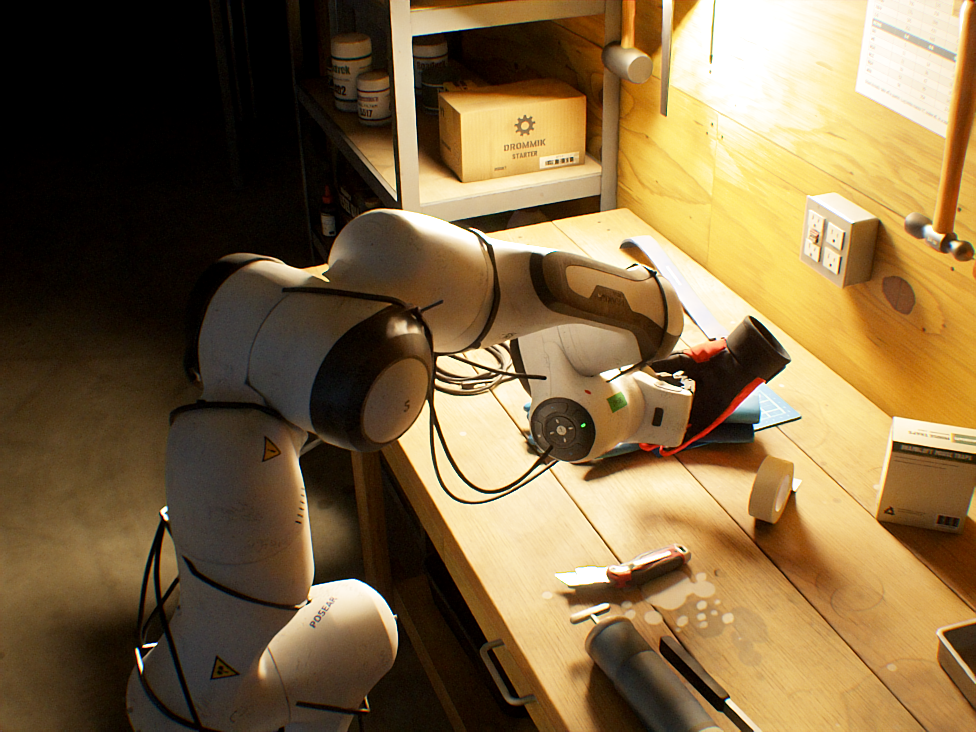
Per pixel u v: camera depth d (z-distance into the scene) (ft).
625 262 6.678
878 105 4.833
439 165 7.568
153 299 12.798
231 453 2.599
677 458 4.987
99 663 7.874
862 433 5.105
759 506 4.451
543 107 7.211
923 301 4.837
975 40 3.926
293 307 2.661
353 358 2.547
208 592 2.799
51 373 11.411
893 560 4.342
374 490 7.260
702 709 3.516
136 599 8.471
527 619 4.124
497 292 3.081
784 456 4.968
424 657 7.249
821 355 5.675
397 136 6.692
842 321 5.443
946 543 4.416
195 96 19.509
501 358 5.673
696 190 6.514
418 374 2.648
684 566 4.355
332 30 14.202
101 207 15.231
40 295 12.961
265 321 2.662
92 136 17.863
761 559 4.376
